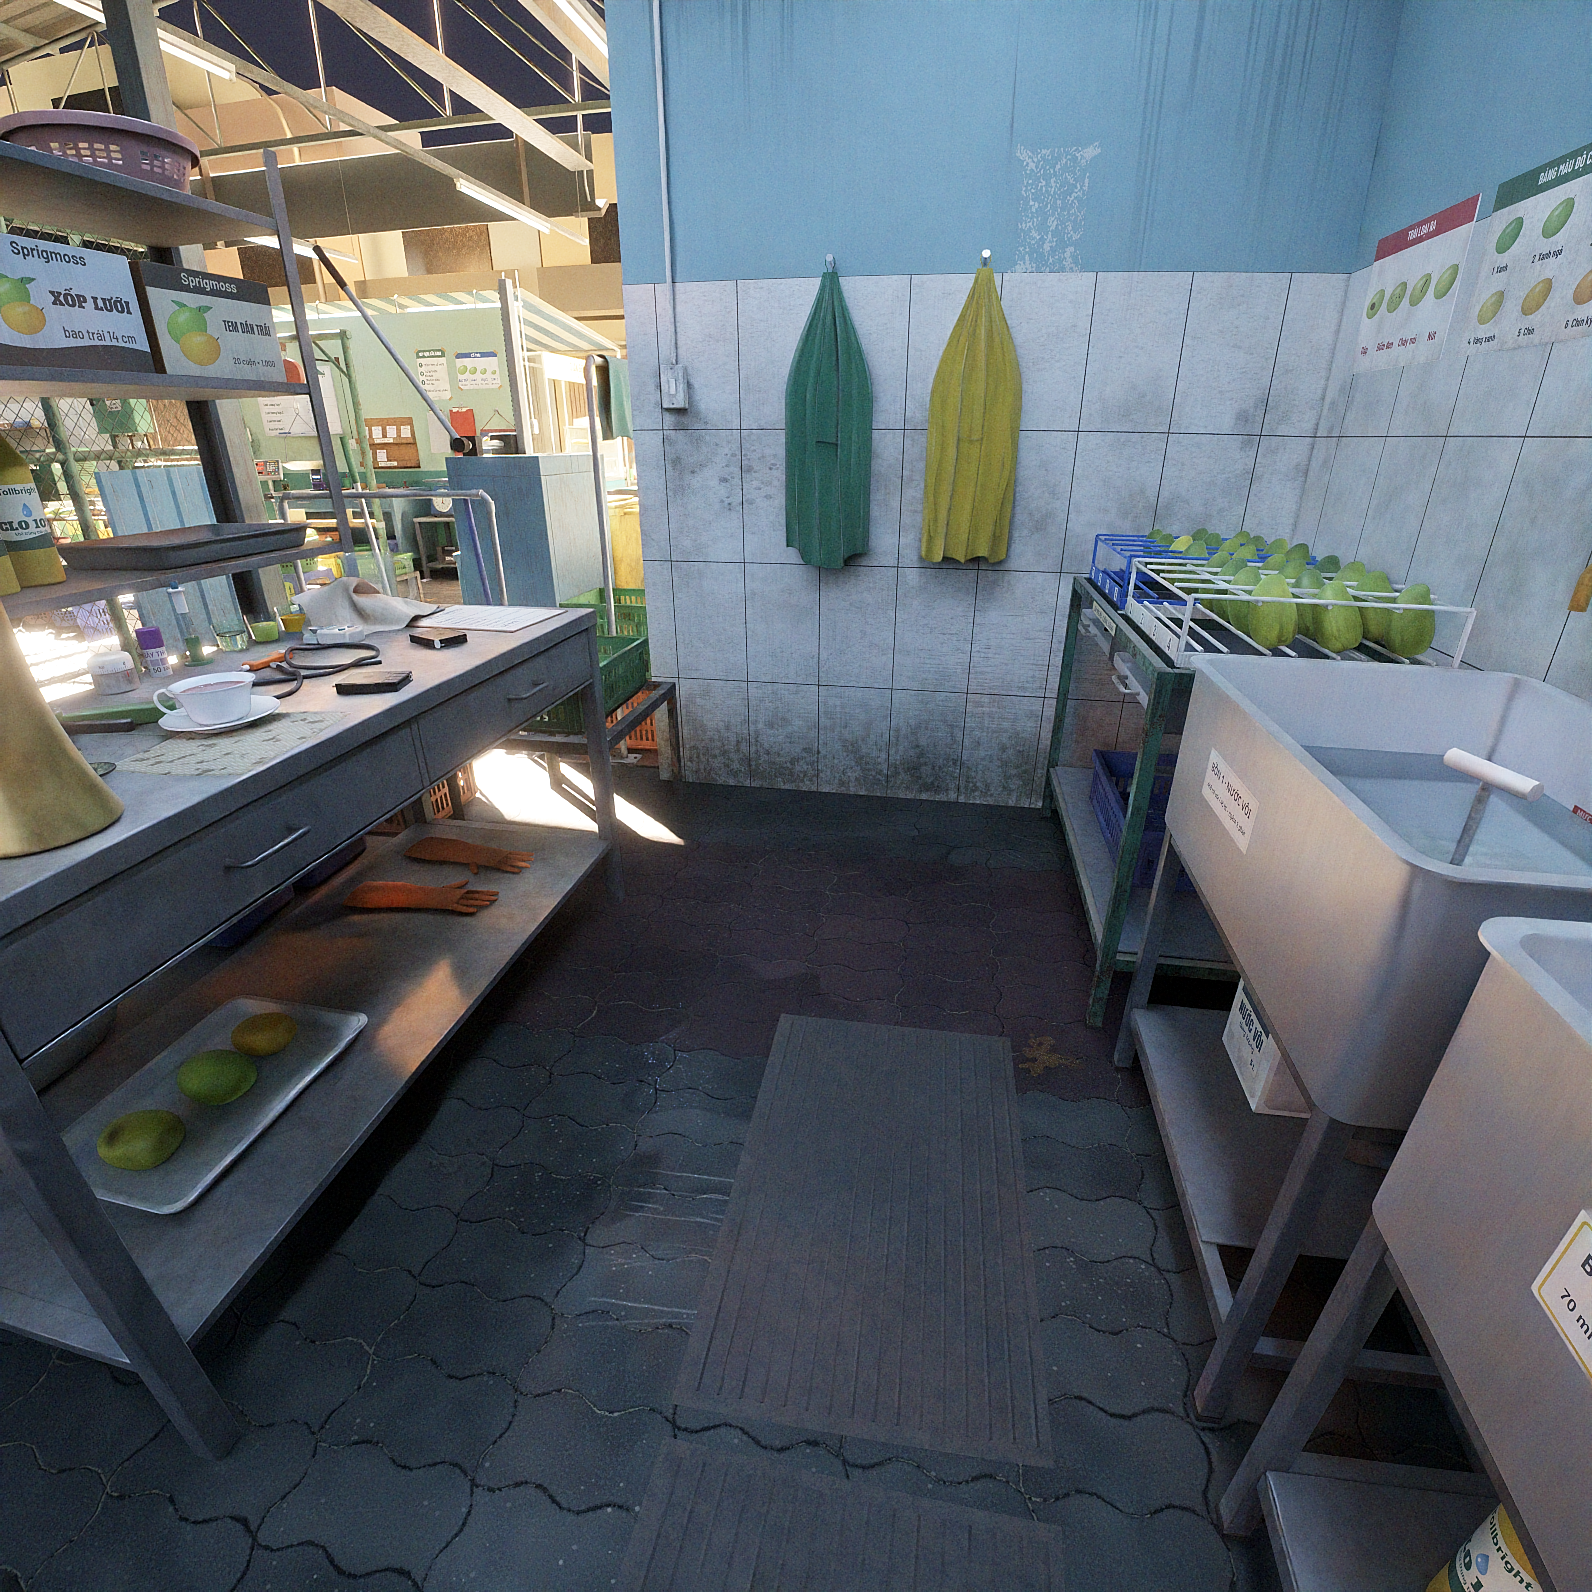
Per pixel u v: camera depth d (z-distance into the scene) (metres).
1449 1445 0.937
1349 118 1.791
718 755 2.825
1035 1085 1.527
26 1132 0.691
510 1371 1.038
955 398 2.149
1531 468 1.268
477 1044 1.626
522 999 1.761
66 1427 0.945
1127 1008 1.508
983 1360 1.052
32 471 7.082
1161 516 2.244
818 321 2.131
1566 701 1.051
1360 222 1.874
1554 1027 0.468
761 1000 1.764
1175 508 2.229
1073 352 2.112
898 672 2.580
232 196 6.832
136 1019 1.502
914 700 2.610
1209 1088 1.297
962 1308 1.119
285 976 1.511
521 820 2.596
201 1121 1.172
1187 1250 1.202
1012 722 2.581
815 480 2.301
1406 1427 0.959
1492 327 1.373
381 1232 1.226
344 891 1.803
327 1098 1.227
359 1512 0.883
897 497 2.353
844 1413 0.994
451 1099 1.487
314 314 7.356
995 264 2.059
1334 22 1.720
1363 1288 0.659
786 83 1.967
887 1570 0.839
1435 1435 0.948
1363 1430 0.959
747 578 2.538
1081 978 1.835
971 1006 1.745
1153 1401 1.003
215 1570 0.822
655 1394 1.016
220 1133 1.153
